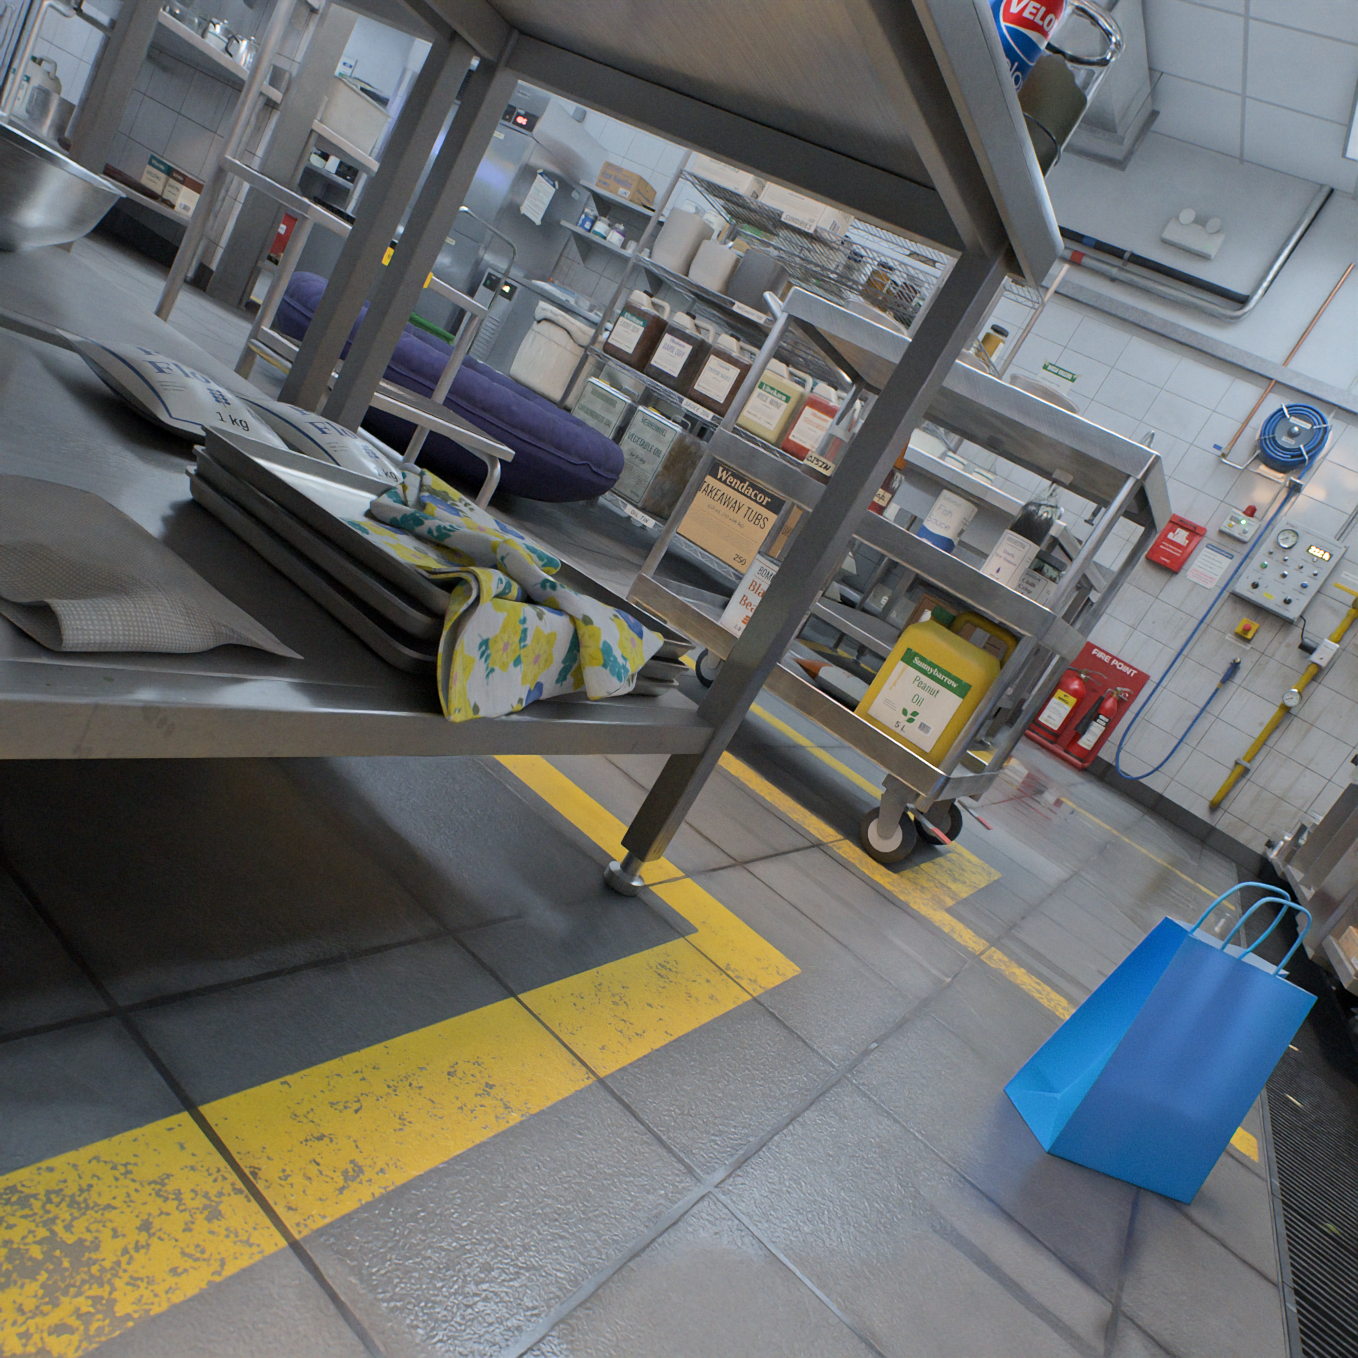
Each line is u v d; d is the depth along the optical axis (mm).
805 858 1580
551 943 947
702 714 1080
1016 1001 1488
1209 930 2944
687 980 1020
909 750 1755
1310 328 5267
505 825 1125
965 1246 853
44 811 740
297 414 1143
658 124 1145
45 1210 481
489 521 1068
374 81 8601
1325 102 4632
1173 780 5515
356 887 862
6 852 682
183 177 4203
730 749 1949
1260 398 5362
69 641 491
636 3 958
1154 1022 1080
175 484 846
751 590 1992
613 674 826
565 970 917
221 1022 645
